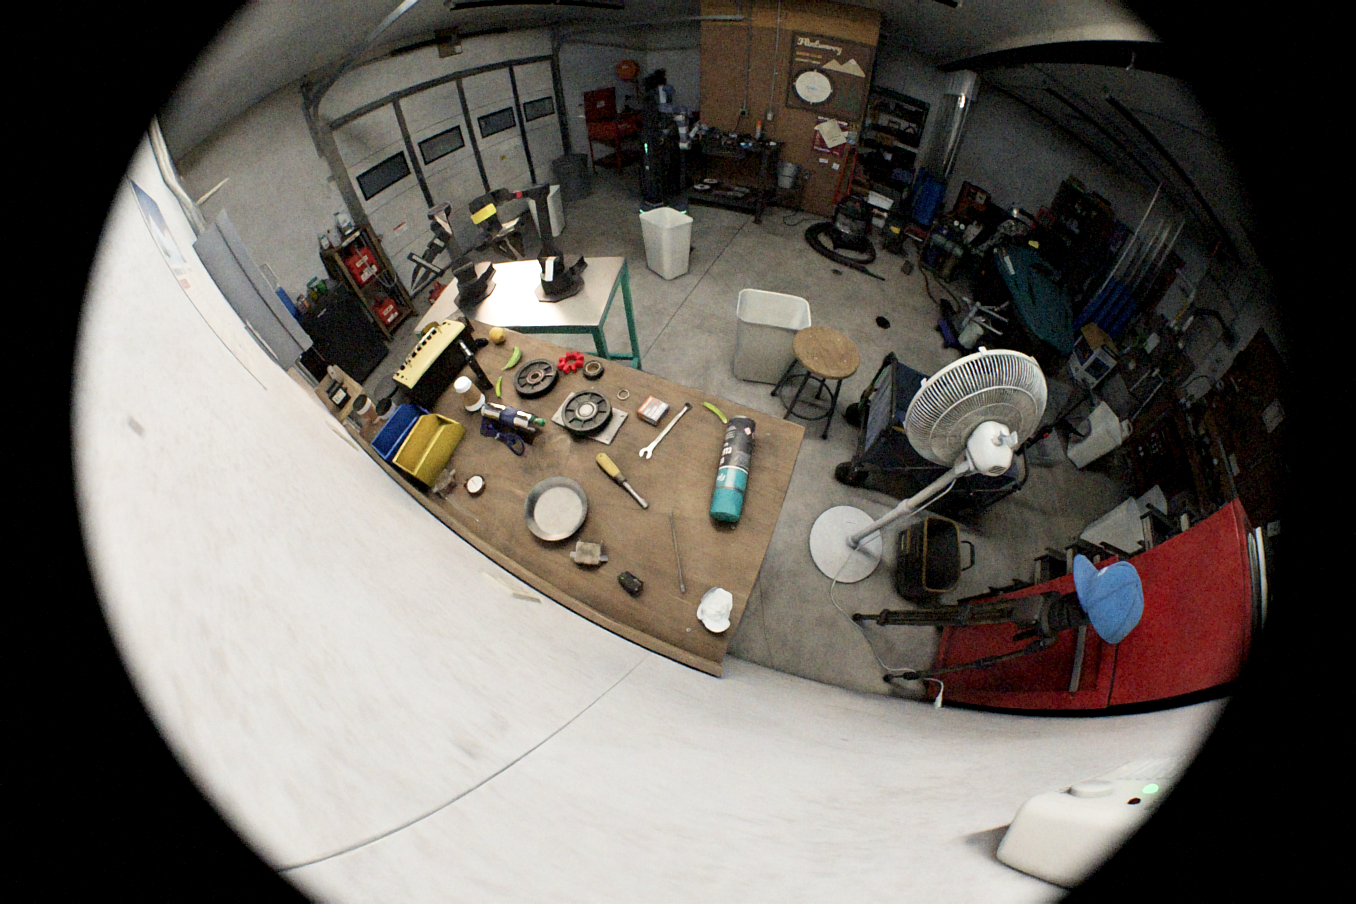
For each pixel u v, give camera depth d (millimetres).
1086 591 347
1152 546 286
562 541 700
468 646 157
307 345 620
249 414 145
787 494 1696
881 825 68
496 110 2457
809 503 1665
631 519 731
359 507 255
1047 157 2298
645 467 800
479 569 436
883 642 1251
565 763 88
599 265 1377
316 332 1566
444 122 2029
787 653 1269
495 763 66
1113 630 231
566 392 922
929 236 3039
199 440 54
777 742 208
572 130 3685
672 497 760
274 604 50
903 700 942
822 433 1891
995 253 1912
